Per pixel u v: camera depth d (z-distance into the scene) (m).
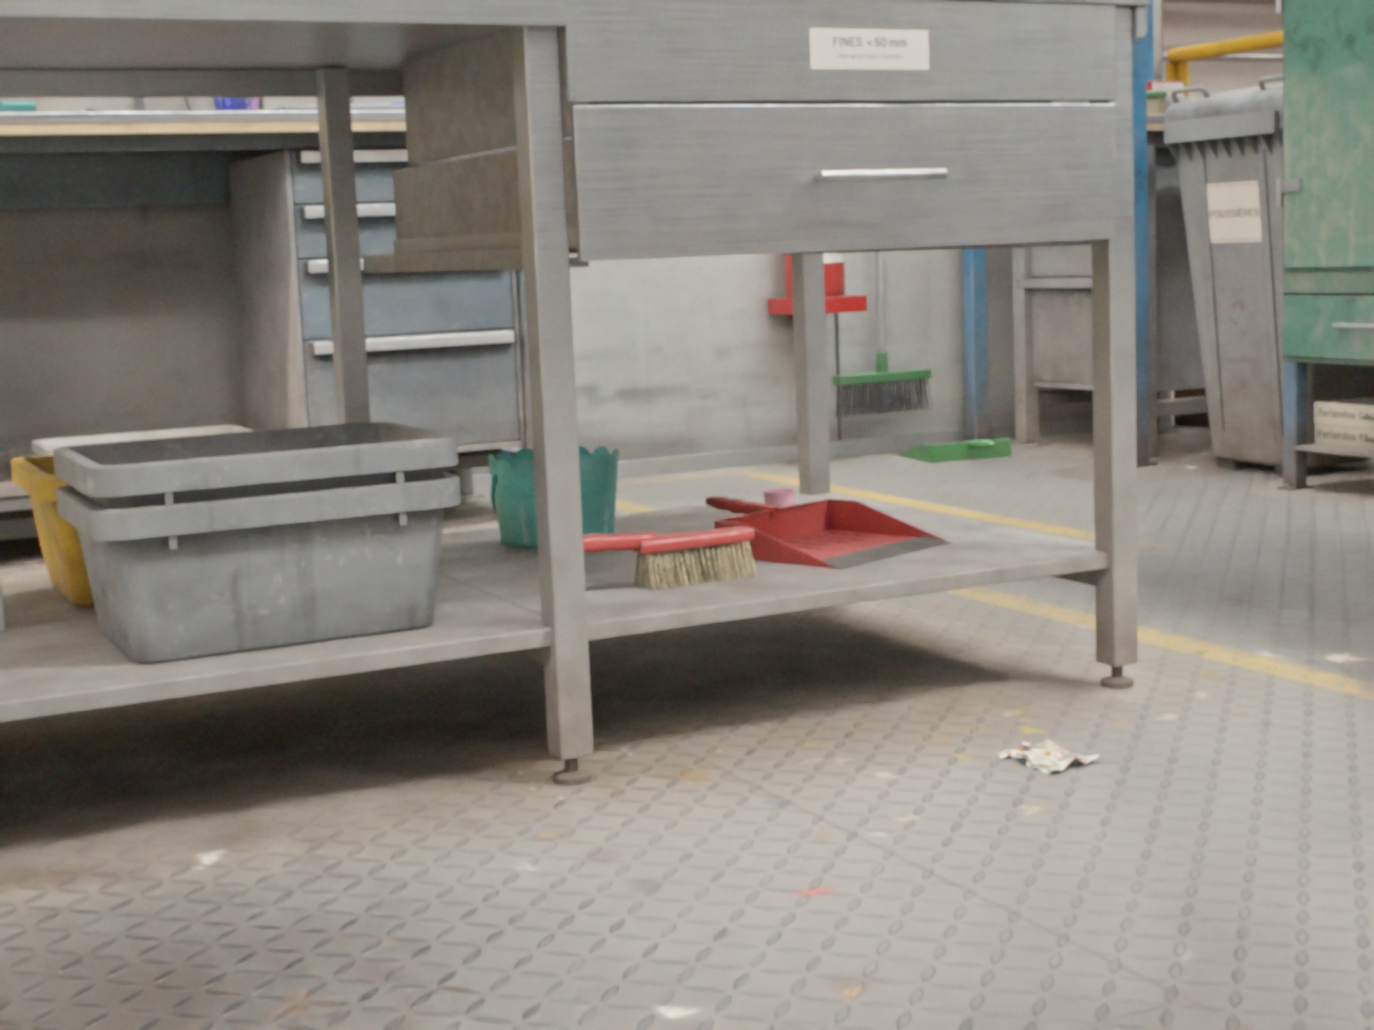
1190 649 2.666
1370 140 3.908
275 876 1.837
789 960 1.568
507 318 4.147
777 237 2.136
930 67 2.203
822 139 2.149
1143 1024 1.412
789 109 2.125
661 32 2.045
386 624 2.087
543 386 2.044
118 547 1.940
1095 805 1.958
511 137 2.315
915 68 2.194
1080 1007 1.448
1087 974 1.512
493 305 4.129
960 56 2.221
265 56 2.508
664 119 2.057
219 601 1.995
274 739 2.369
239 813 2.054
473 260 2.316
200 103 4.359
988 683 2.512
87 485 1.928
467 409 4.127
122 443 2.184
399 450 2.040
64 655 2.046
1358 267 3.980
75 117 3.622
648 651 2.800
